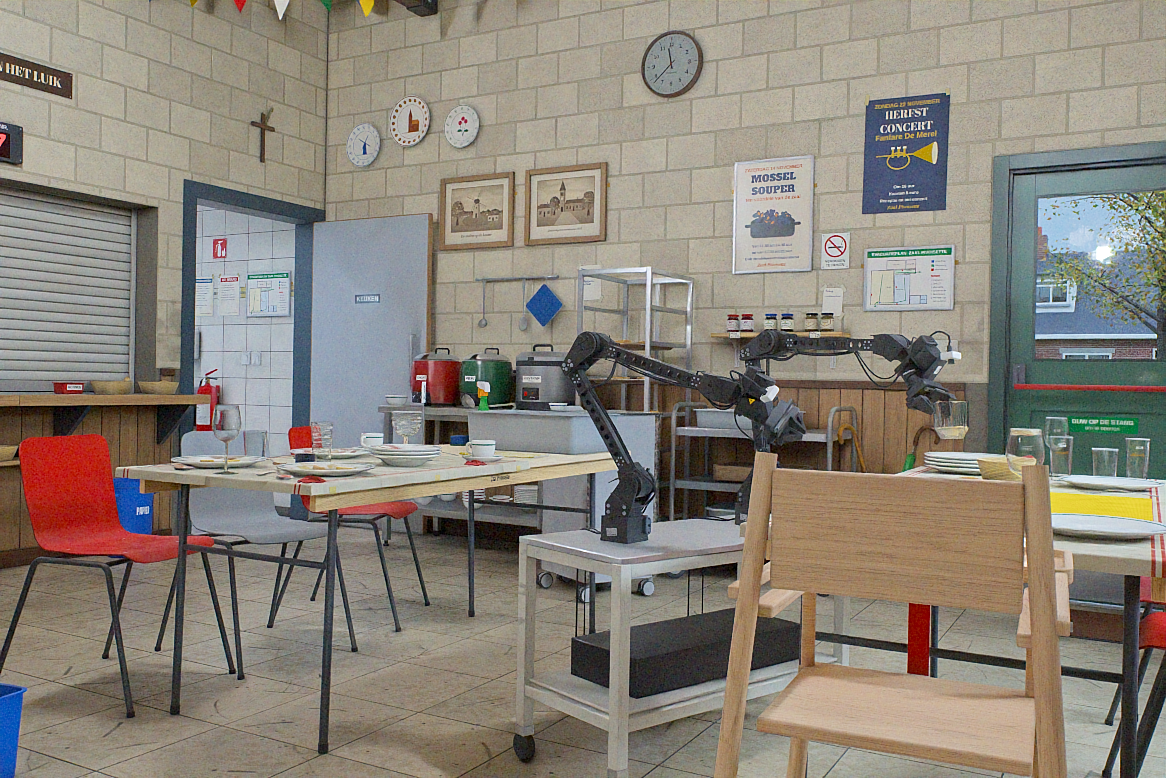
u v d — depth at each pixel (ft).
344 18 23.152
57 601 14.597
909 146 16.976
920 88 16.905
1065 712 10.434
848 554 4.259
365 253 22.265
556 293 20.356
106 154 18.501
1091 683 11.496
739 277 18.455
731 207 18.534
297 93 22.597
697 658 8.714
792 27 17.981
